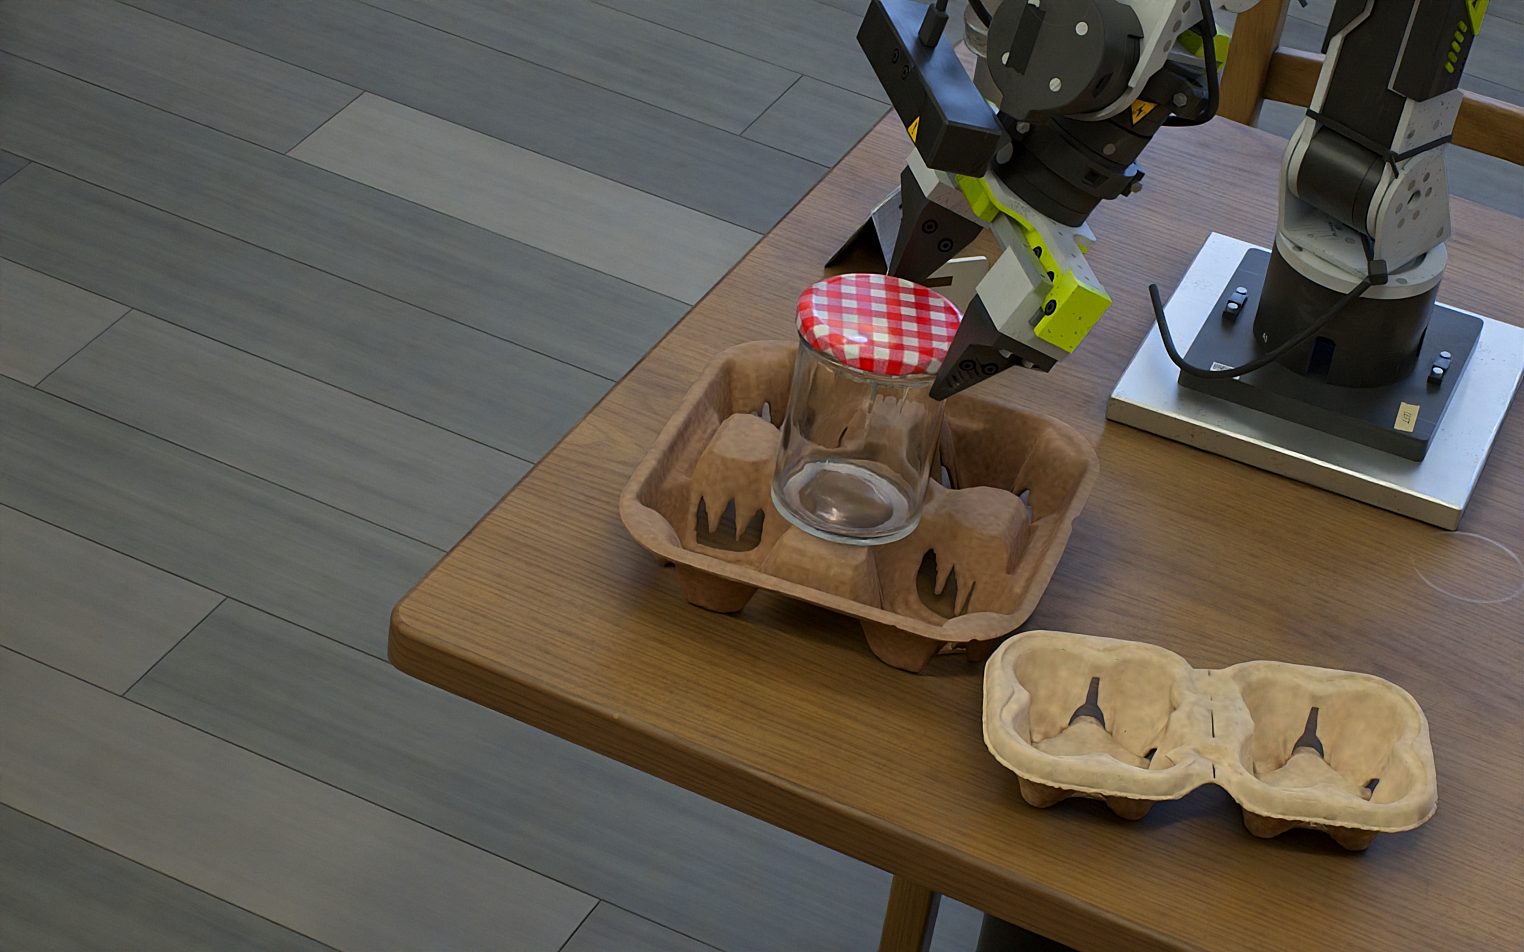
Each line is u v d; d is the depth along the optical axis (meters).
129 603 2.937
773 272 2.119
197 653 2.898
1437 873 1.762
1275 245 2.038
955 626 1.793
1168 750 1.761
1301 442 2.015
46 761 2.772
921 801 1.755
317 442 3.146
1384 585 1.947
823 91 3.750
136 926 2.641
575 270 3.418
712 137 3.647
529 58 3.726
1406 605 1.935
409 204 3.473
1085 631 1.881
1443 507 1.987
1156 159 2.282
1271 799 1.721
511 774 2.829
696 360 2.035
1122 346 2.103
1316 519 1.988
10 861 2.679
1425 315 2.032
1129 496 1.983
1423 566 1.966
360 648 2.929
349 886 2.704
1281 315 2.036
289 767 2.803
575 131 3.622
